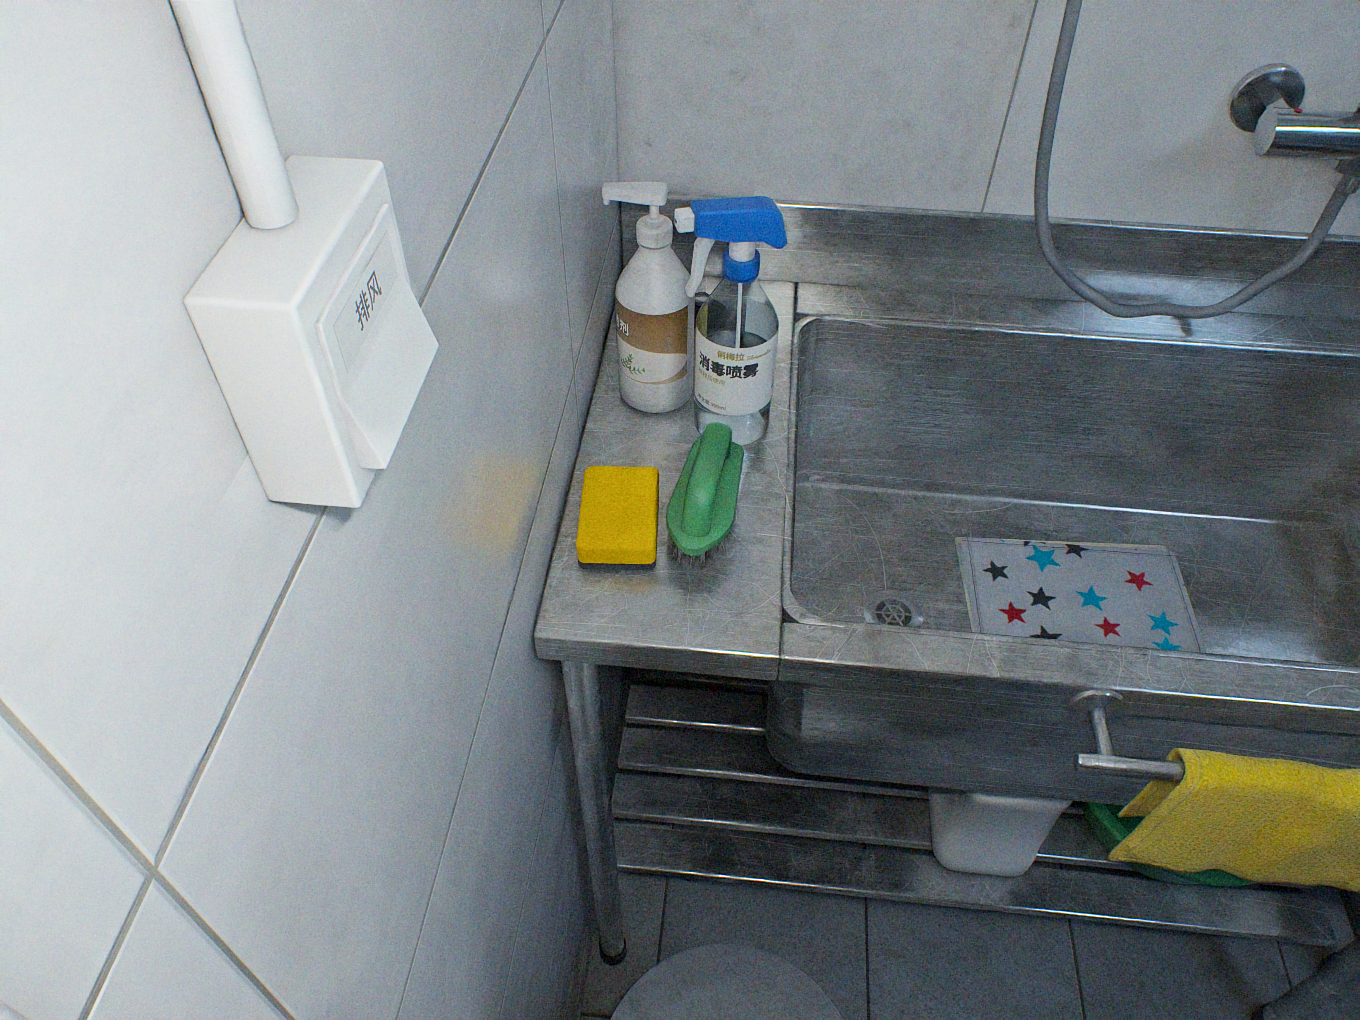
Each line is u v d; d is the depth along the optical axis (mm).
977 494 1282
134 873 288
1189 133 999
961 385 1162
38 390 233
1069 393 1154
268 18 323
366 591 450
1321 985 1242
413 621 519
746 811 1376
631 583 855
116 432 263
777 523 904
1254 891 1307
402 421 356
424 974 594
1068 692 798
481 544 643
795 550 1222
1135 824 1365
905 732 942
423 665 542
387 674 487
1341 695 786
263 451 329
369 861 483
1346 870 825
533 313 736
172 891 309
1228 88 963
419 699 540
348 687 438
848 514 1263
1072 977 1423
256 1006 374
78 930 264
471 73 540
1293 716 790
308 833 408
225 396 313
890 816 1373
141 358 271
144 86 263
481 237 585
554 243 789
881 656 807
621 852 1335
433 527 540
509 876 819
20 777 238
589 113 891
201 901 327
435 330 516
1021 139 1021
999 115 1005
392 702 497
